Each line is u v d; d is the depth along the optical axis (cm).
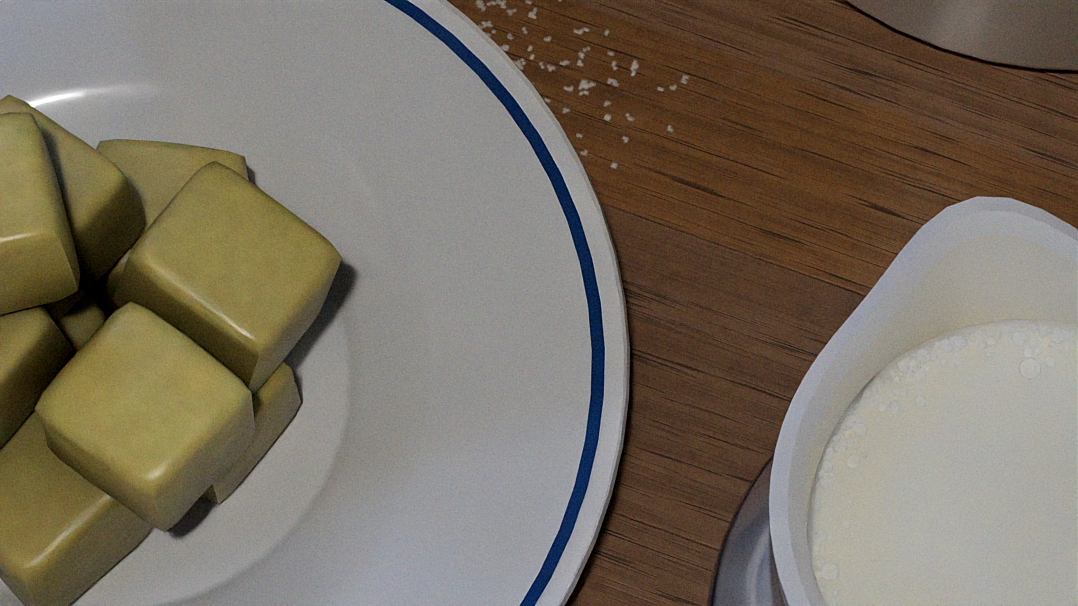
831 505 37.2
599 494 44.1
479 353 45.2
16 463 43.4
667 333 46.7
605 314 45.1
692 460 46.0
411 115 46.5
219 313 42.3
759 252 47.2
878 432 37.6
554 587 43.6
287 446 45.5
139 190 44.9
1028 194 47.5
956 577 36.9
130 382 41.8
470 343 45.3
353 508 44.7
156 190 44.9
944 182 47.6
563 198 45.8
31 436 43.5
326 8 47.1
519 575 43.8
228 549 44.9
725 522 45.6
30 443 43.5
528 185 46.0
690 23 48.6
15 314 42.1
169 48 47.1
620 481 45.9
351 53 46.9
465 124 46.4
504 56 46.6
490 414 44.8
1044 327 38.0
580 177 45.9
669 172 47.7
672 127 47.9
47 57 47.0
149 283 42.5
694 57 48.4
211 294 42.4
